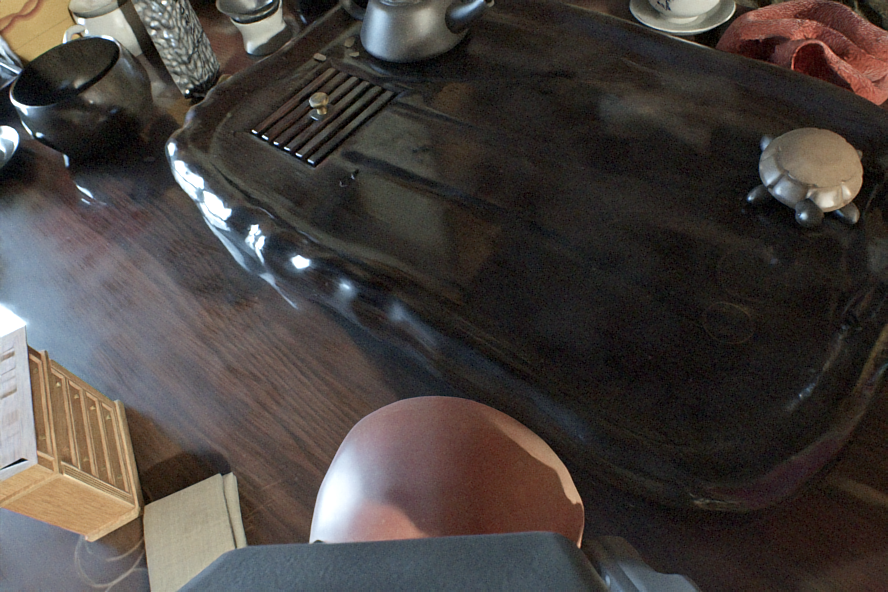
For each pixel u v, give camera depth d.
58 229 0.541
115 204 0.548
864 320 0.310
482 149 0.448
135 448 0.396
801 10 0.532
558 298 0.361
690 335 0.333
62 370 0.358
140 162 0.579
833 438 0.279
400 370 0.400
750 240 0.364
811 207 0.336
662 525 0.319
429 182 0.437
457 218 0.412
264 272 0.469
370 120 0.491
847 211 0.352
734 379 0.314
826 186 0.349
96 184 0.570
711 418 0.304
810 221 0.334
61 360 0.450
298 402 0.398
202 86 0.610
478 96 0.486
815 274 0.343
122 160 0.586
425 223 0.414
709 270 0.356
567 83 0.478
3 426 0.294
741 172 0.396
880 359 0.297
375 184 0.444
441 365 0.345
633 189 0.402
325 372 0.408
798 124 0.414
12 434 0.291
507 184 0.423
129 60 0.575
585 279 0.366
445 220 0.412
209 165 0.474
